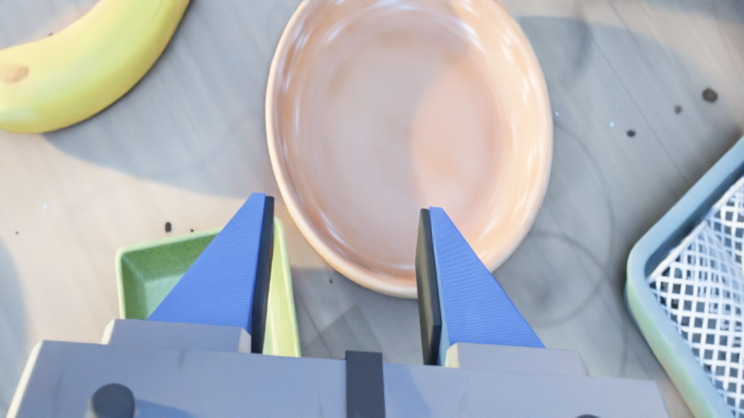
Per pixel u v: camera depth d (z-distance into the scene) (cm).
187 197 47.7
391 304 47.3
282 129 47.4
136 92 49.1
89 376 12.3
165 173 48.0
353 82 49.8
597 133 51.7
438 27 51.5
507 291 48.3
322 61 50.0
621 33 53.9
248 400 12.2
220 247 17.2
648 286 45.0
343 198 47.8
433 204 48.2
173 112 49.0
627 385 13.2
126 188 47.5
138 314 44.5
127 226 46.9
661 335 44.5
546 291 48.5
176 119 48.9
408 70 50.3
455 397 12.6
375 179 48.2
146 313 45.0
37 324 44.9
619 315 48.6
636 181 51.1
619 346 48.1
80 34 45.5
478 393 12.7
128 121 48.6
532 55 49.4
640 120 52.3
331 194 47.8
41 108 45.1
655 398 13.0
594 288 48.9
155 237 46.9
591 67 52.9
